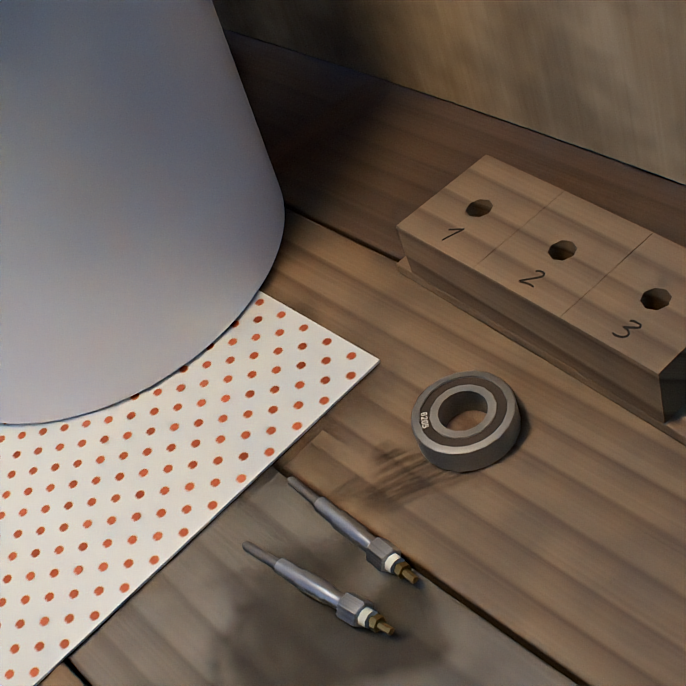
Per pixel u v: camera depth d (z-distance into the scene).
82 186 0.534
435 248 0.582
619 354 0.501
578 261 0.545
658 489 0.496
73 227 0.544
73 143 0.519
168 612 0.527
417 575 0.503
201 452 0.588
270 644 0.498
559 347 0.544
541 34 0.623
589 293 0.529
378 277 0.646
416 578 0.493
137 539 0.560
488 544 0.503
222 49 0.610
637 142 0.627
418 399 0.552
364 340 0.614
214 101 0.592
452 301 0.609
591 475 0.512
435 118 0.737
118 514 0.575
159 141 0.556
